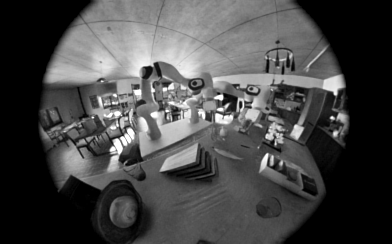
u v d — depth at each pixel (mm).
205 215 148
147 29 696
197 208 176
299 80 1267
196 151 274
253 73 2984
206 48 1554
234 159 419
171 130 847
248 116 408
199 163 253
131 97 4082
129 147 938
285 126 767
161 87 5222
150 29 717
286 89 1745
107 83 2730
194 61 2511
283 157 314
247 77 3406
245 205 154
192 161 237
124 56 1281
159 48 1411
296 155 271
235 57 1835
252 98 413
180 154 349
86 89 1875
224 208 165
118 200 90
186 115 4073
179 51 1707
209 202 198
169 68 391
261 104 334
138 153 1091
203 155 287
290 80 1615
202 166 235
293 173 149
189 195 232
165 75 418
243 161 389
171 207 174
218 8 395
